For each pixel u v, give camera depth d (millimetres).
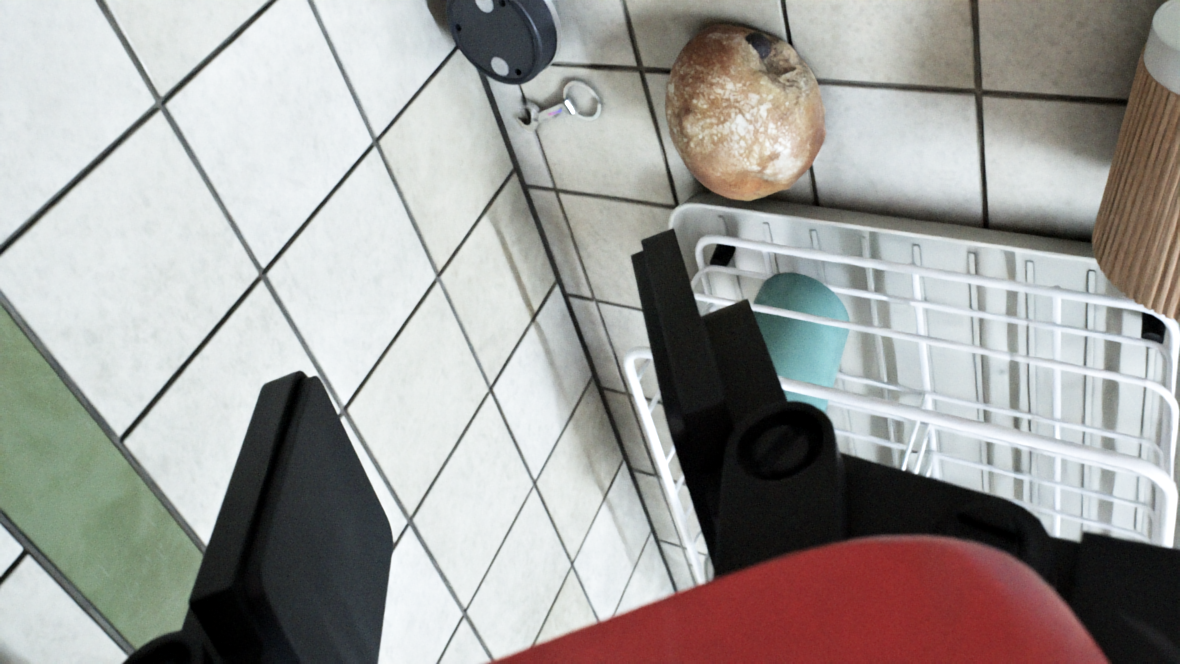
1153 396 628
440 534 743
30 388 467
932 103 577
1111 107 528
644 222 757
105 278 496
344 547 136
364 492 149
